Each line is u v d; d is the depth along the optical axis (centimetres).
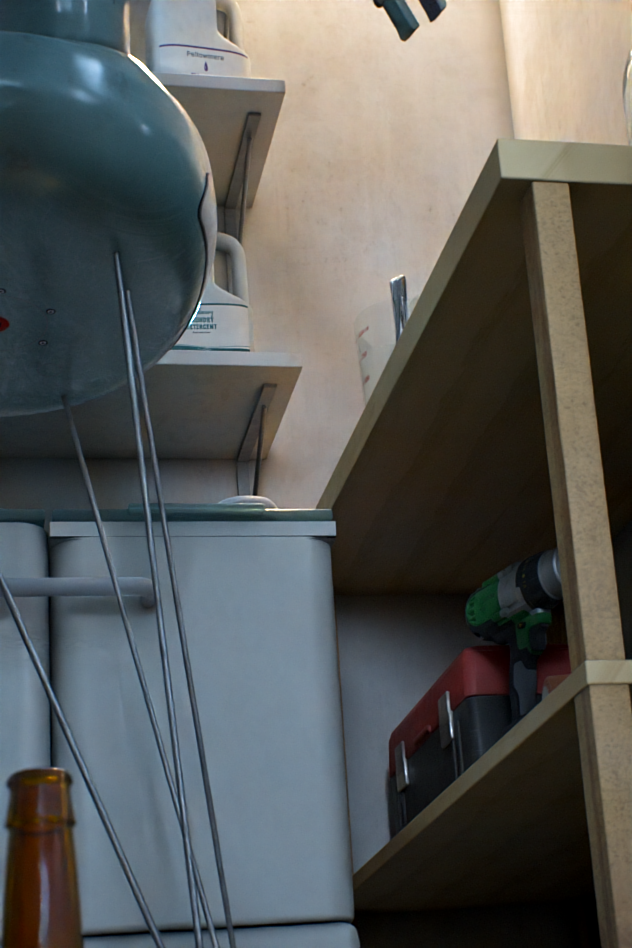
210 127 247.6
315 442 258.6
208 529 194.3
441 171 279.1
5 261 150.1
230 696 188.7
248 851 183.7
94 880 179.0
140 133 144.2
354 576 244.4
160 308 162.0
